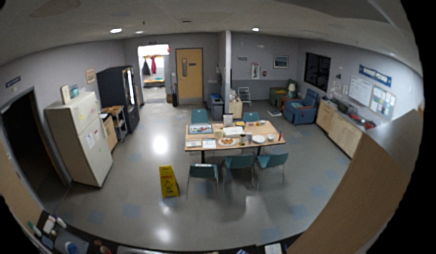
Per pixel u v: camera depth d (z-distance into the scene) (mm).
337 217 356
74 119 2154
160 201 2596
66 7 509
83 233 1002
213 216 2317
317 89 5171
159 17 1542
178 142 4377
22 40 624
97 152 2768
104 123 3531
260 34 6034
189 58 6251
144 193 2741
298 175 2977
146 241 1797
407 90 1230
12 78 1175
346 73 3628
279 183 2866
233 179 3107
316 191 2458
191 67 6370
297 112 4720
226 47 4638
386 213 102
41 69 1950
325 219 421
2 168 476
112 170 3236
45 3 335
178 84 6569
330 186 2459
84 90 3515
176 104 6612
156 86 9307
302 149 3784
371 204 210
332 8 642
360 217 234
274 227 1967
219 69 5541
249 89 6775
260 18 1632
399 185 103
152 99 7480
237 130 3274
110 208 2282
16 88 1274
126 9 945
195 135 3284
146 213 2318
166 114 6004
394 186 129
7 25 206
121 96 4281
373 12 366
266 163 2839
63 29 1005
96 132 2821
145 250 1032
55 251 508
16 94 1305
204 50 6181
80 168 2465
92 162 2532
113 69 4336
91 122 2678
